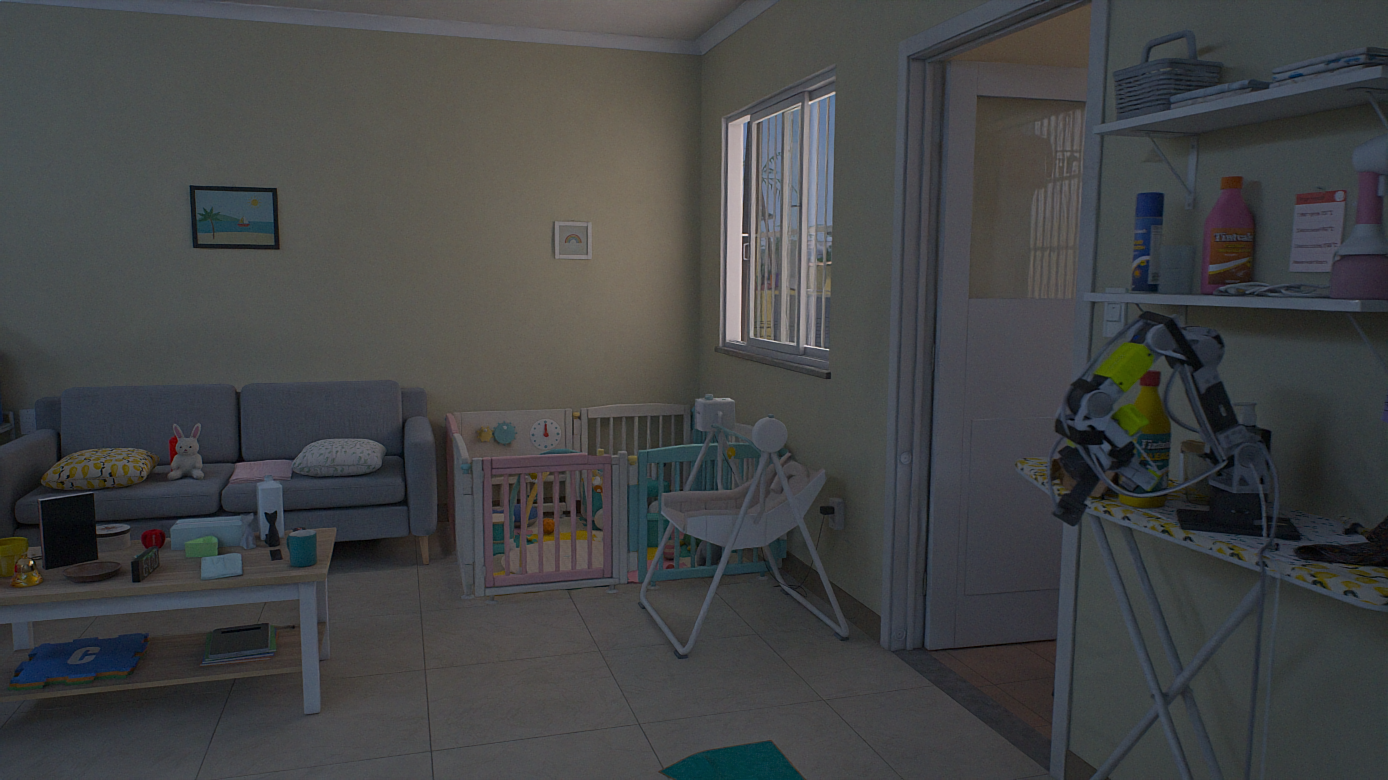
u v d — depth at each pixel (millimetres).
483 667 3349
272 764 2678
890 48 3396
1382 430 1736
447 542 4902
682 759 2719
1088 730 2511
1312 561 1499
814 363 4157
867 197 3594
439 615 3855
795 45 4188
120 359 4763
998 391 3451
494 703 3069
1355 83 1563
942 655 3487
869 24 3539
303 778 2605
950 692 3170
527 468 3981
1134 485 1731
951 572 3496
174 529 3122
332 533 3346
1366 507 1769
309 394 4818
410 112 5018
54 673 2854
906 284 3361
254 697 3099
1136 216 2133
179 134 4722
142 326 4774
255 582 2852
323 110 4897
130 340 4766
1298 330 1892
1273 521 1589
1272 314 1947
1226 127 2025
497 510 5117
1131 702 2358
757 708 3051
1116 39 2341
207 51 4715
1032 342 3458
